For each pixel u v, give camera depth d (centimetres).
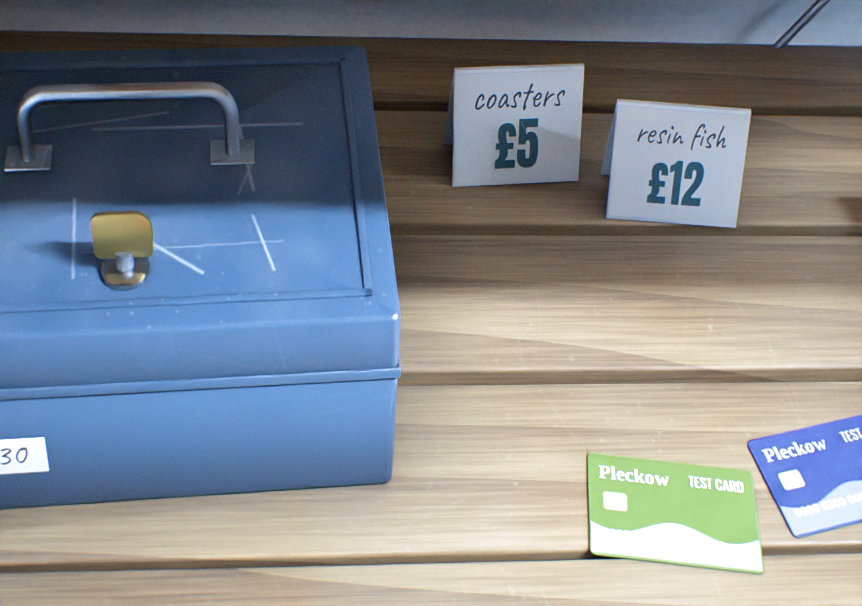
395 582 62.4
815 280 77.9
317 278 61.4
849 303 76.9
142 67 70.5
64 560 61.9
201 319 59.2
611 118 86.4
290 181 65.6
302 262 62.0
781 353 73.9
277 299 60.2
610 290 76.1
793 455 69.1
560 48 91.0
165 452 62.7
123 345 58.9
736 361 73.2
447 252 77.1
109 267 60.4
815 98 89.5
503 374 71.7
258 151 66.9
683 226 80.4
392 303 60.7
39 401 59.9
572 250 78.0
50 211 62.9
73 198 63.6
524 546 64.3
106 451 62.1
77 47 87.1
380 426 63.7
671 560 64.3
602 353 72.9
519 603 62.2
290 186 65.3
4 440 60.9
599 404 70.5
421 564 63.2
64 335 58.2
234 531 63.6
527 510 65.6
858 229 81.7
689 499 66.7
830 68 91.8
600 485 66.9
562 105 80.2
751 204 81.9
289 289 60.8
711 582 63.7
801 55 92.6
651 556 64.3
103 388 59.9
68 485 63.0
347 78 71.1
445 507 65.4
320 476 65.0
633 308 75.3
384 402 62.9
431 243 77.5
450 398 70.0
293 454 63.9
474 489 66.2
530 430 69.0
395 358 61.6
